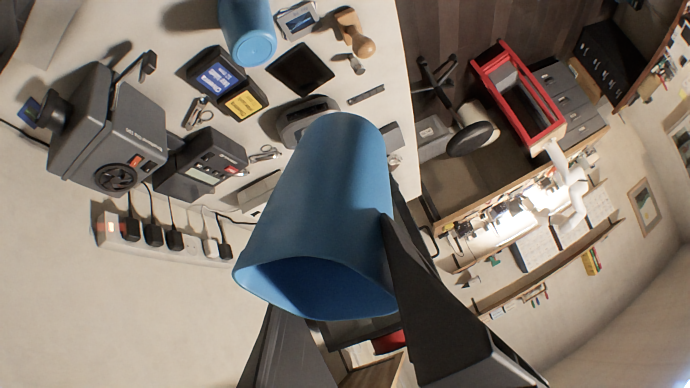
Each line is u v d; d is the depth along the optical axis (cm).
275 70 42.5
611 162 217.9
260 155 61.6
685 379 36.7
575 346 185.3
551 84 199.3
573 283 203.7
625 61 158.7
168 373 39.3
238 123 50.8
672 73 120.5
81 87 25.3
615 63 161.6
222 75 37.0
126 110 29.5
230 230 86.6
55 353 20.1
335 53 44.9
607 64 171.5
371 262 10.7
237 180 67.6
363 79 53.1
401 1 125.1
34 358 15.8
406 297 8.7
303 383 12.4
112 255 40.6
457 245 230.5
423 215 258.6
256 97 43.8
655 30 118.9
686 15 53.1
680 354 57.7
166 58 32.3
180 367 42.8
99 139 25.9
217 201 72.3
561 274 209.9
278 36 37.7
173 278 54.2
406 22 139.3
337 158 13.4
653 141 187.1
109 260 39.4
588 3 148.4
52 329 21.7
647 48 142.7
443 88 190.0
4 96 17.5
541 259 204.3
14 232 20.7
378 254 11.6
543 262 203.1
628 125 218.4
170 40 30.3
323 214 10.9
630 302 175.4
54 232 29.2
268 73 43.4
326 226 10.5
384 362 111.6
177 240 53.5
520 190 198.5
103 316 32.7
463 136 157.4
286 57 41.0
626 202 203.0
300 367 13.0
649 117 181.8
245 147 57.9
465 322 6.6
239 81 39.4
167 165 49.3
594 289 194.7
